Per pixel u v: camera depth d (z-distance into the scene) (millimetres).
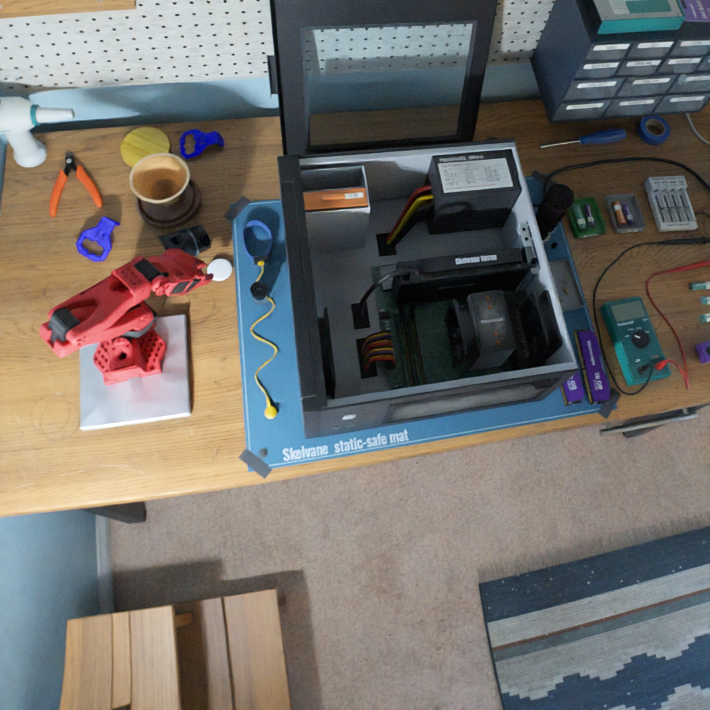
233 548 1723
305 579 1716
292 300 994
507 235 1268
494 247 1282
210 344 1146
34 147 1220
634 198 1395
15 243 1173
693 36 1155
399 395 963
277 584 1700
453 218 1220
